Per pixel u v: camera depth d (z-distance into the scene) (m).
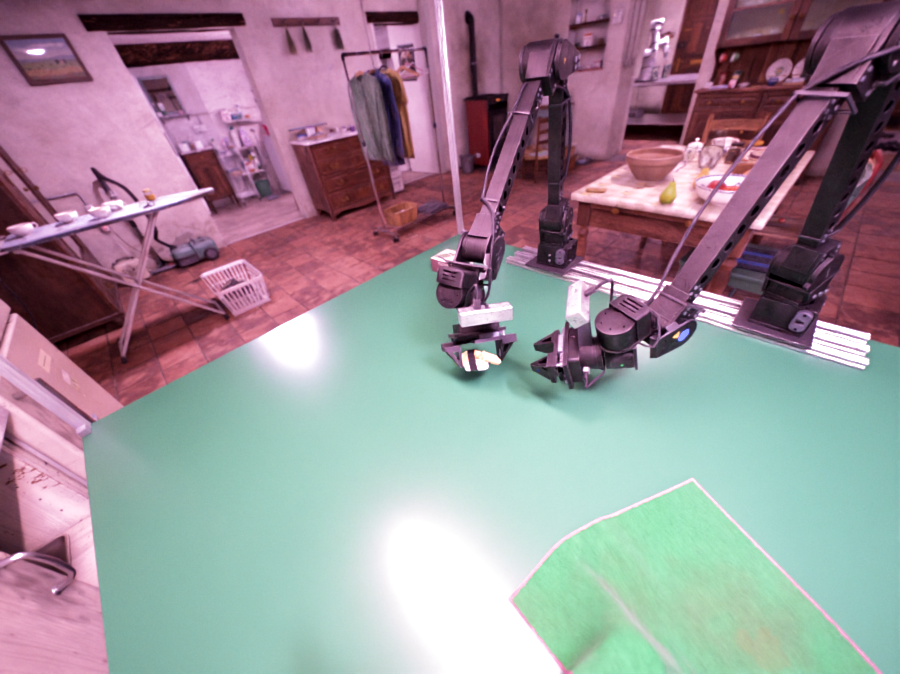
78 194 2.994
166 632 0.444
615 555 0.456
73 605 0.644
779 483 0.510
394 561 0.483
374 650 0.409
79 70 2.737
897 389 0.616
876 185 0.522
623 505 0.509
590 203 1.797
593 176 4.631
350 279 2.957
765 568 0.430
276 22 3.480
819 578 0.418
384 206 4.555
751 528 0.468
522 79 0.673
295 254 3.543
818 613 0.392
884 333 1.801
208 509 0.573
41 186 2.844
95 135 2.941
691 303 0.527
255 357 0.894
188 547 0.527
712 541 0.460
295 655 0.413
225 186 5.115
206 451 0.670
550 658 0.388
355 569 0.480
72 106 2.795
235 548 0.519
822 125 0.421
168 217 3.500
